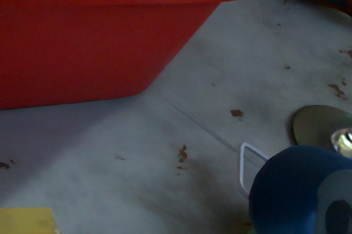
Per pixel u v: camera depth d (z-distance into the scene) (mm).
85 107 411
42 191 367
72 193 373
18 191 362
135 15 368
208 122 439
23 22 339
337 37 540
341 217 153
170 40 395
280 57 501
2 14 330
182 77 454
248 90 469
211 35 489
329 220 155
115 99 423
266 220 169
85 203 372
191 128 430
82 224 364
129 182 390
